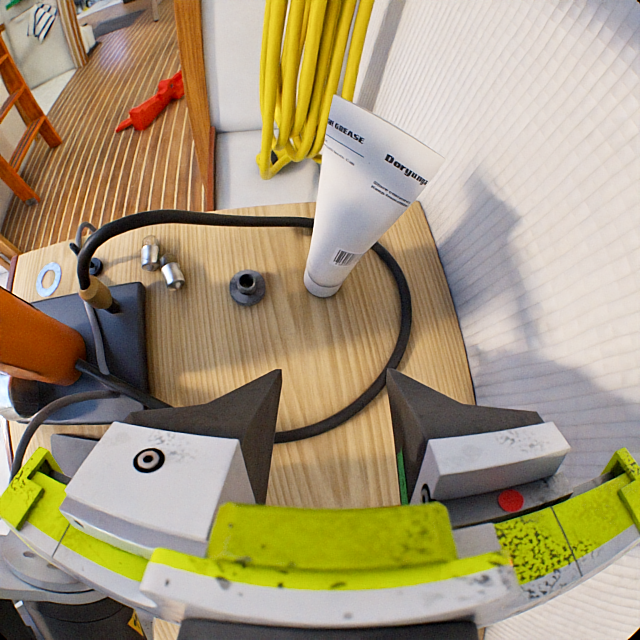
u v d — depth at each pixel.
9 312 0.108
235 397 0.096
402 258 0.276
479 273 0.233
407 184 0.125
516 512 0.051
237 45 0.443
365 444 0.225
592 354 0.129
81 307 0.206
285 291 0.251
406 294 0.256
